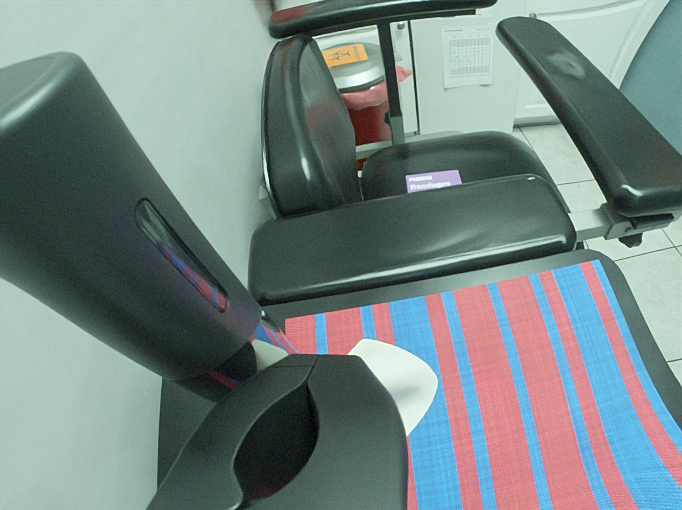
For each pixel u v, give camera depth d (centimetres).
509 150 74.8
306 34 64.9
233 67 62.0
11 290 15.4
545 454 19.6
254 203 64.3
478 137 79.4
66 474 16.2
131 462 21.5
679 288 105.2
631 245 36.8
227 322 12.1
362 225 35.1
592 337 23.1
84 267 6.9
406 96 144.6
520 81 137.5
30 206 5.4
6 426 14.0
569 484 18.1
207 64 49.4
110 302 8.0
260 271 34.4
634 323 22.9
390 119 84.1
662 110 118.5
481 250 31.1
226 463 8.4
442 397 23.6
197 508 7.0
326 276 32.8
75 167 5.9
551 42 47.9
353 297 29.5
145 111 32.0
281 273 33.8
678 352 94.1
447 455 21.3
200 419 25.8
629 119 35.0
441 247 32.0
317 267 33.4
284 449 11.7
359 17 58.9
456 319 26.6
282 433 11.5
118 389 22.8
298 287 32.9
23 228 5.5
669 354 94.4
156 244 8.6
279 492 7.5
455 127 154.9
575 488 17.9
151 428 25.2
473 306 26.8
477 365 24.3
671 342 96.2
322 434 9.4
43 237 5.9
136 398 24.5
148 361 10.6
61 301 7.2
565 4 107.0
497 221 32.4
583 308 24.5
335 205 39.2
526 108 149.7
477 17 110.5
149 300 8.8
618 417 19.5
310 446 13.2
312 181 37.4
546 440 20.1
